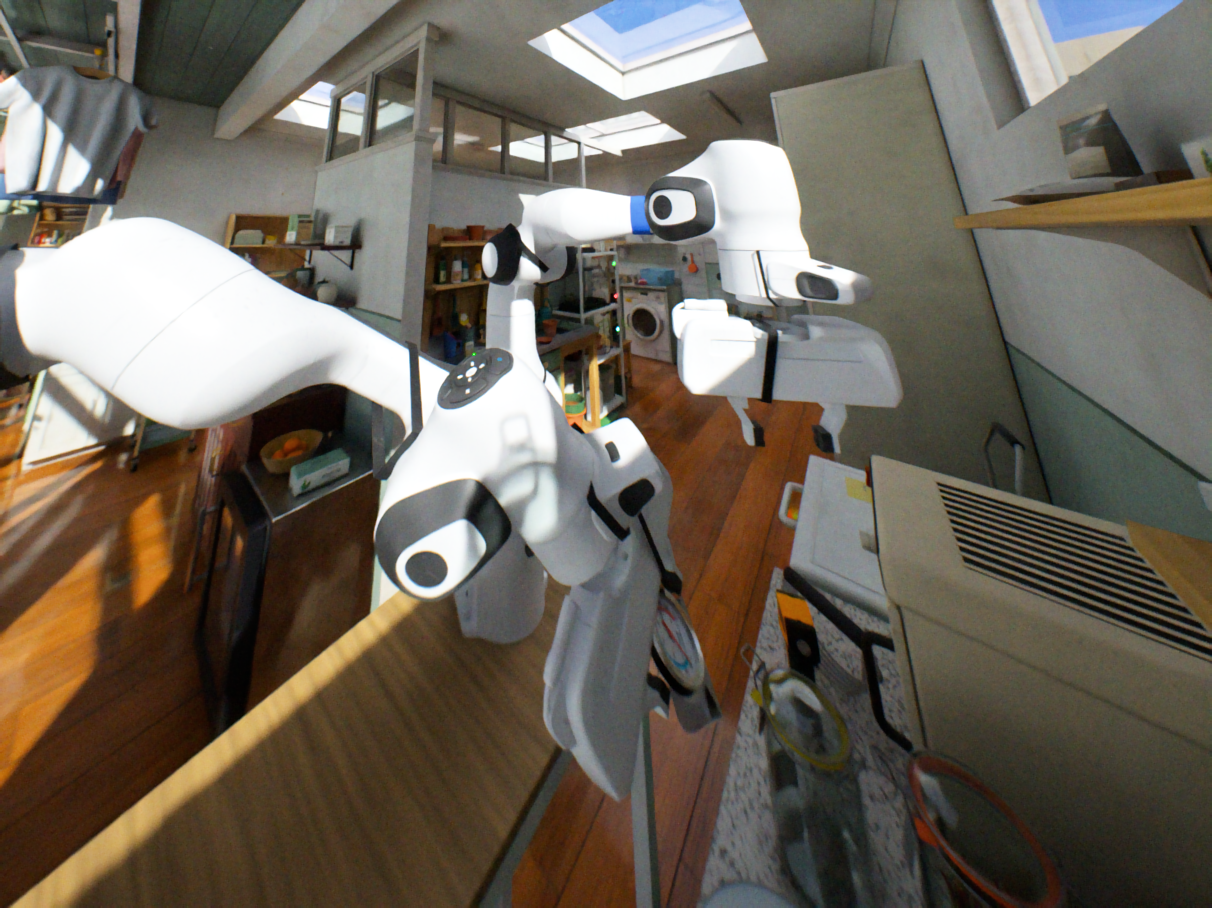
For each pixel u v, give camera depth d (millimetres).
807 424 2989
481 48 2288
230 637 1096
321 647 1233
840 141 1677
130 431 2783
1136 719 349
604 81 2942
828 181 1680
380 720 522
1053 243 838
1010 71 999
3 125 2519
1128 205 257
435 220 2570
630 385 3737
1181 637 370
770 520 1989
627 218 632
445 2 1835
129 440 2809
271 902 380
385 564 268
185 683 1277
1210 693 330
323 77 2693
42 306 242
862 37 2185
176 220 3407
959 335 1347
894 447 1404
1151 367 618
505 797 450
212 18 2225
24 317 239
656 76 3006
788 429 2914
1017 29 976
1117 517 815
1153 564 313
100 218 3062
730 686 1260
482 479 278
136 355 245
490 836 421
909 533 502
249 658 1109
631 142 4915
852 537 866
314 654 1216
